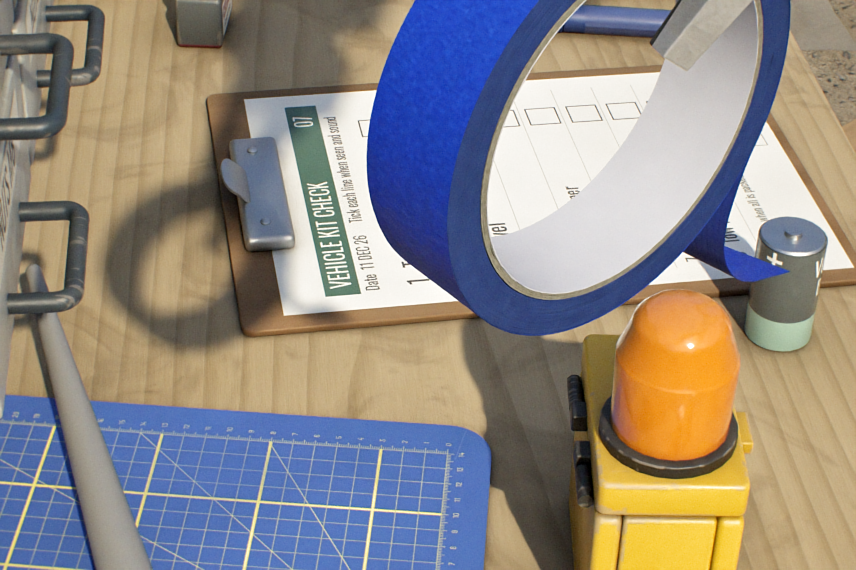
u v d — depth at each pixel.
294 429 0.863
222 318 0.933
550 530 0.819
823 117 1.109
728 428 0.721
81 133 1.068
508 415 0.880
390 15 1.193
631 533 0.721
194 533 0.805
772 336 0.920
